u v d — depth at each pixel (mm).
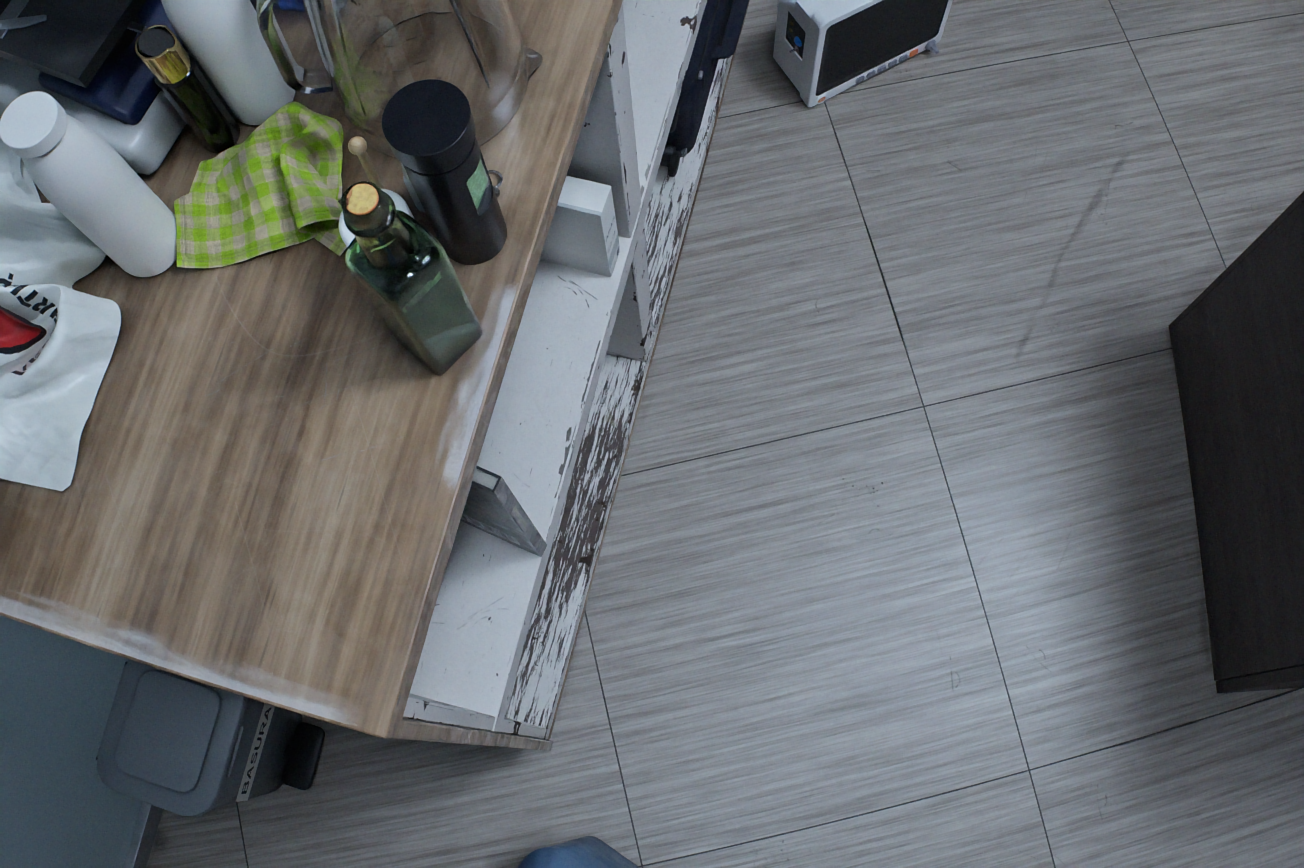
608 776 1710
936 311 1901
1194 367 1772
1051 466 1816
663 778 1706
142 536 770
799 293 1921
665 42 1398
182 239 818
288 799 1718
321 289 817
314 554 761
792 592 1778
